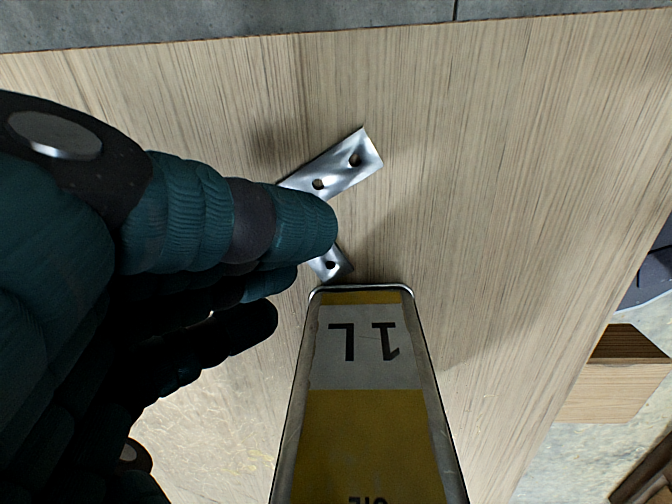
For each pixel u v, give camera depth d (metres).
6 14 0.687
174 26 0.686
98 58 0.117
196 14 0.673
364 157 0.128
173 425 0.252
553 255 0.154
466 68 0.114
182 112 0.126
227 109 0.125
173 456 0.281
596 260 0.154
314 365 0.121
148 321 0.058
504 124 0.123
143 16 0.679
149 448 0.275
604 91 0.116
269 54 0.114
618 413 0.265
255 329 0.083
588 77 0.114
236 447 0.268
